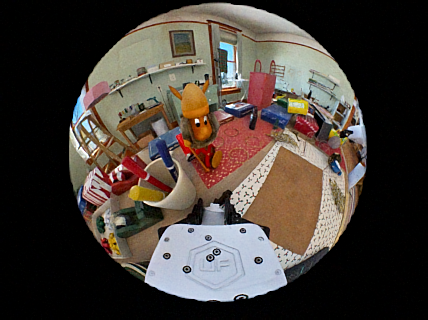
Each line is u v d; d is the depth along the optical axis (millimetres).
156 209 130
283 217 119
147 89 962
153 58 678
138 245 77
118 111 800
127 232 72
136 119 847
